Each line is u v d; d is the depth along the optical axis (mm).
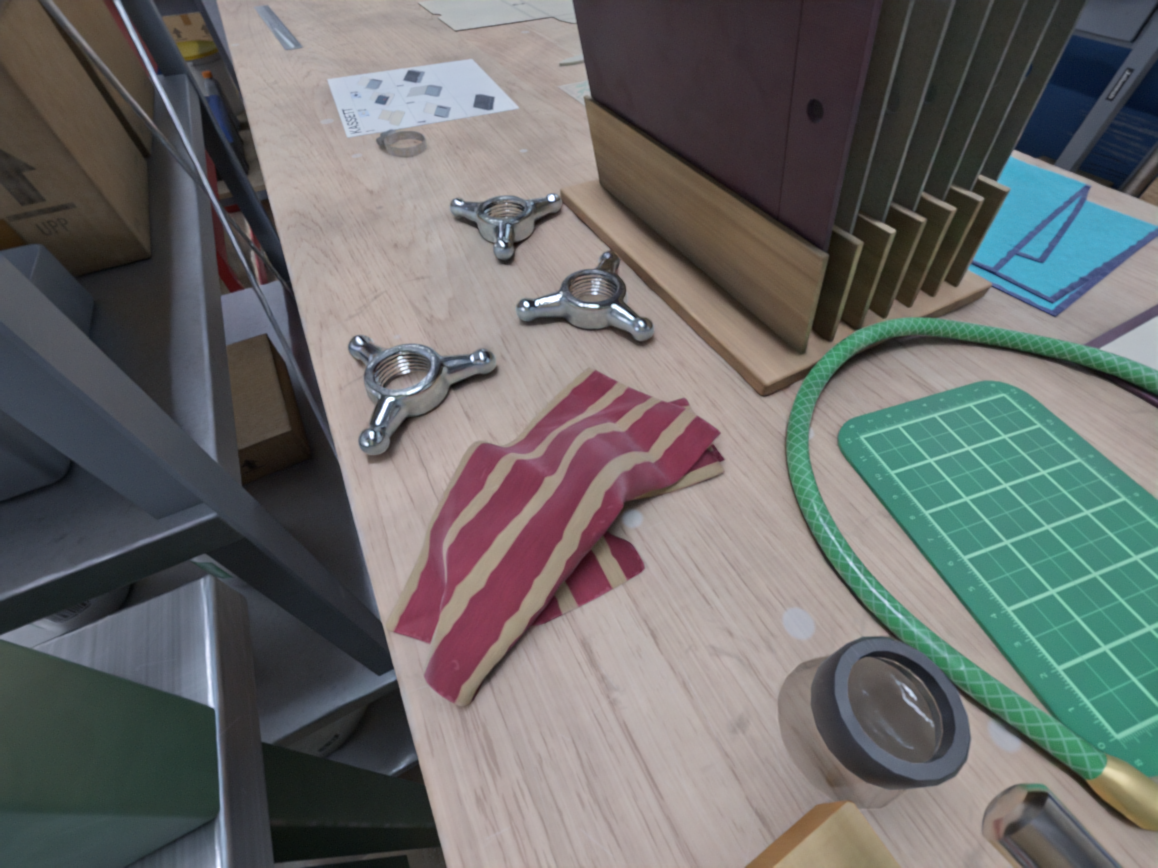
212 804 174
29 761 121
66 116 392
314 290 374
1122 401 299
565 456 240
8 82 334
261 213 924
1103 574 229
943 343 332
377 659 524
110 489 288
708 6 234
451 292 372
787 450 269
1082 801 179
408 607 223
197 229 470
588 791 182
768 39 214
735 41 231
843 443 277
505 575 210
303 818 304
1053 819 71
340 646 469
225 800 183
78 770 132
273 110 603
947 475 263
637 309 357
